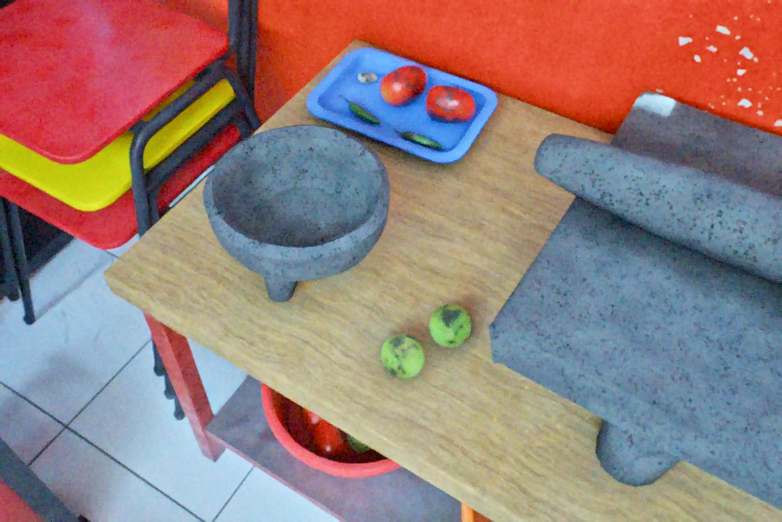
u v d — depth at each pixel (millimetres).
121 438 1294
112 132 900
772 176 750
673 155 765
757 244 601
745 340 577
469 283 806
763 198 612
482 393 718
